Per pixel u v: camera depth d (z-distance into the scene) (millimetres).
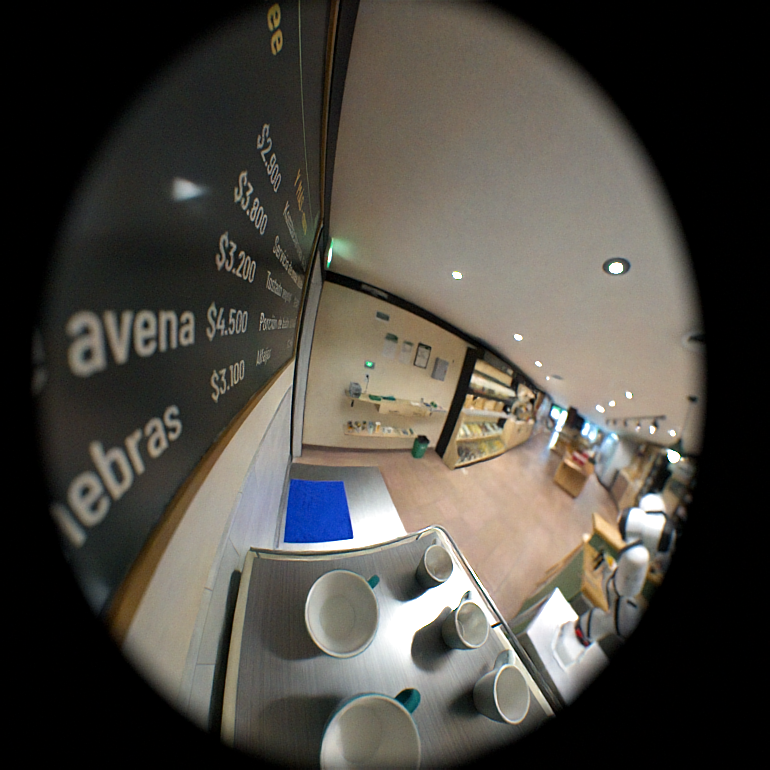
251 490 247
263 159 87
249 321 196
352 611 122
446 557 183
